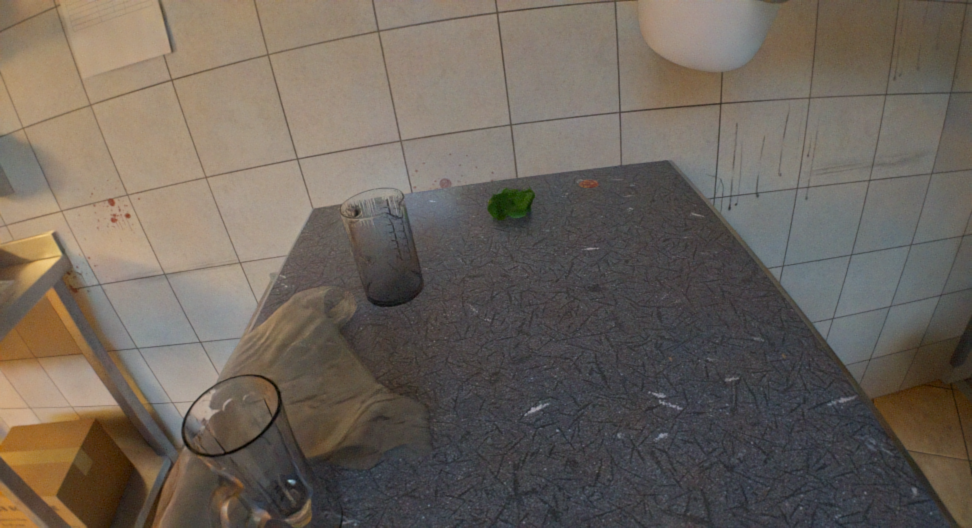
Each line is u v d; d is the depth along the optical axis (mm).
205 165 918
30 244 962
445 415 497
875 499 342
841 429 406
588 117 914
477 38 831
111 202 941
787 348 503
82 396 1247
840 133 941
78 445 1062
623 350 541
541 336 578
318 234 864
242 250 1023
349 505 418
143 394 1243
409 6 796
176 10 761
